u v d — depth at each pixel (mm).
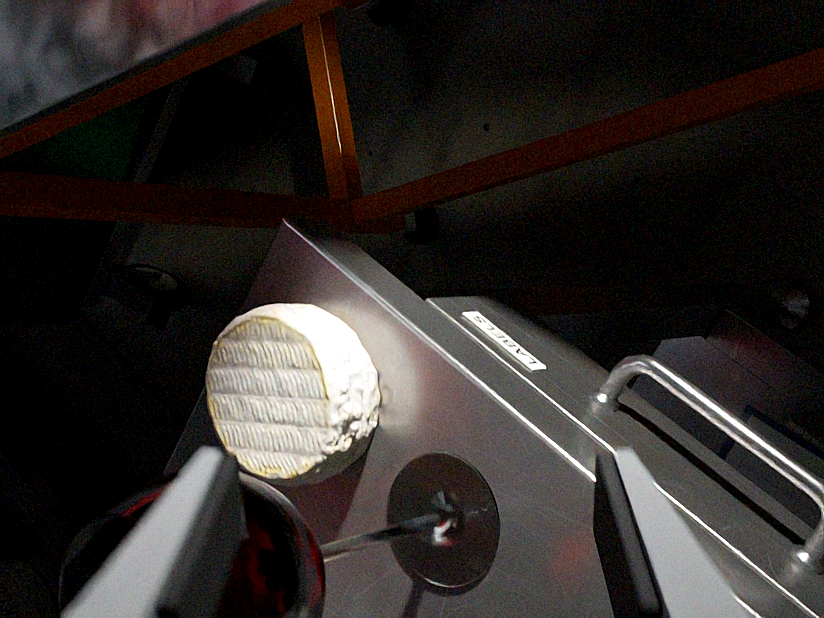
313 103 1818
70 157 1641
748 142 1388
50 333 2261
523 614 599
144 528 116
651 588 106
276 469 652
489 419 608
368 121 1750
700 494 612
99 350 2169
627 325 1000
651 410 690
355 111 1765
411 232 1625
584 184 1525
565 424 612
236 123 1926
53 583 1765
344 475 672
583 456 587
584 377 688
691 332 1130
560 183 1547
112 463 2155
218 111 1951
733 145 1400
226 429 676
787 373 1116
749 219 1390
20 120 838
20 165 1593
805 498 1047
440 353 627
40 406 2287
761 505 638
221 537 125
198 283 1996
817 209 1341
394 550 651
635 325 1013
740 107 1186
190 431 754
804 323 1354
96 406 2180
